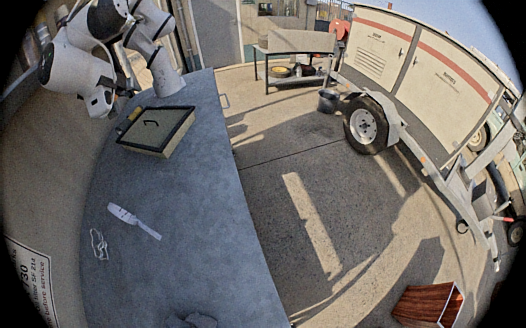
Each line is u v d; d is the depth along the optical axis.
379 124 1.058
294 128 1.690
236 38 2.573
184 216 0.293
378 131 1.093
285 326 0.166
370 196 1.167
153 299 0.178
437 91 0.580
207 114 0.499
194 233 0.272
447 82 0.466
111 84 0.195
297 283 0.823
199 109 0.521
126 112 0.586
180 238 0.264
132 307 0.153
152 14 0.314
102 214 0.275
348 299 0.701
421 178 1.218
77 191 0.262
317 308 0.697
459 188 0.602
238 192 0.326
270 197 1.218
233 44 2.663
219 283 0.216
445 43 0.330
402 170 1.303
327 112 1.843
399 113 1.028
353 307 0.654
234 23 2.290
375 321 0.532
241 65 2.995
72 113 0.258
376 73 1.106
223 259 0.244
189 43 2.268
